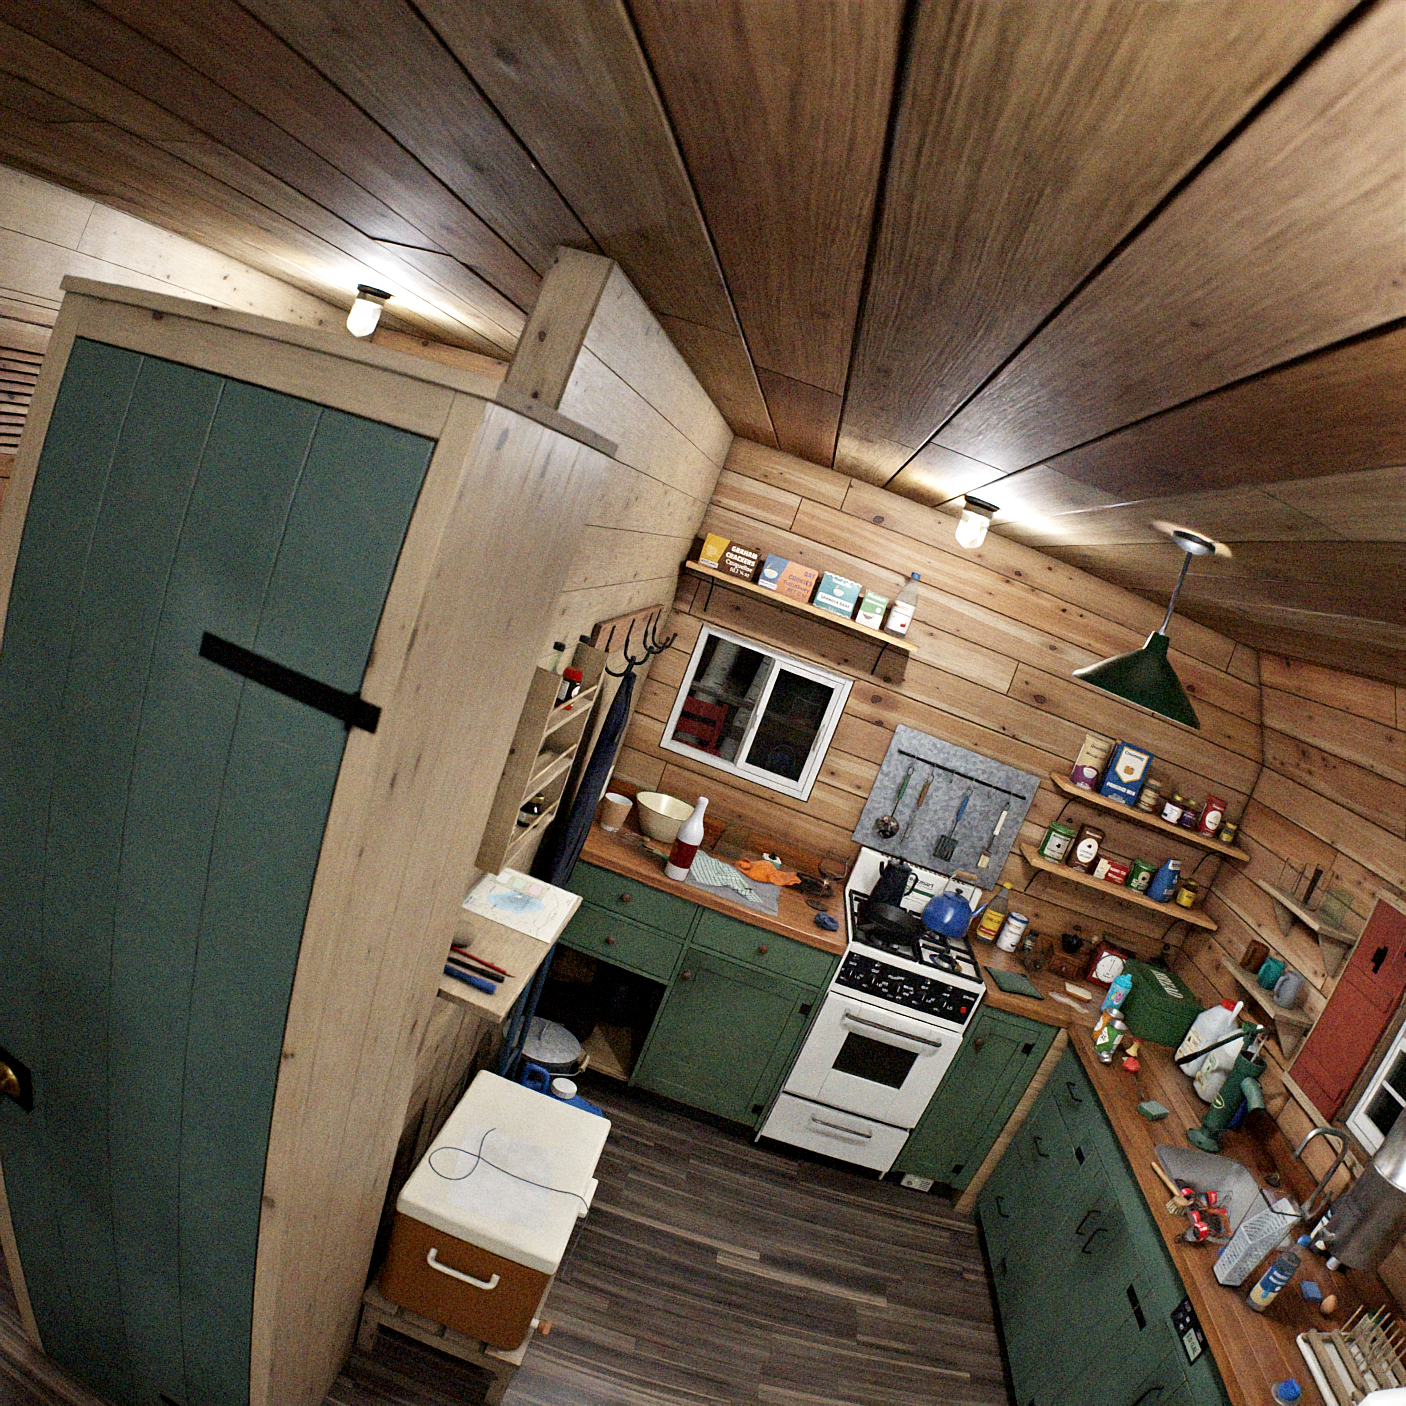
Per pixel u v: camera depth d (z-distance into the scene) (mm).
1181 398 972
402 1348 1829
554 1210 1828
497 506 1003
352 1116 1237
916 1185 3261
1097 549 2672
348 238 1758
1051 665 3518
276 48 715
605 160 903
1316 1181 2075
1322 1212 1943
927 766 3607
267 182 1359
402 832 1082
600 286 1363
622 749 3731
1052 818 3597
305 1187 1092
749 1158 3201
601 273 1360
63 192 1658
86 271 1892
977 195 683
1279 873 3056
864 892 3643
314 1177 1123
